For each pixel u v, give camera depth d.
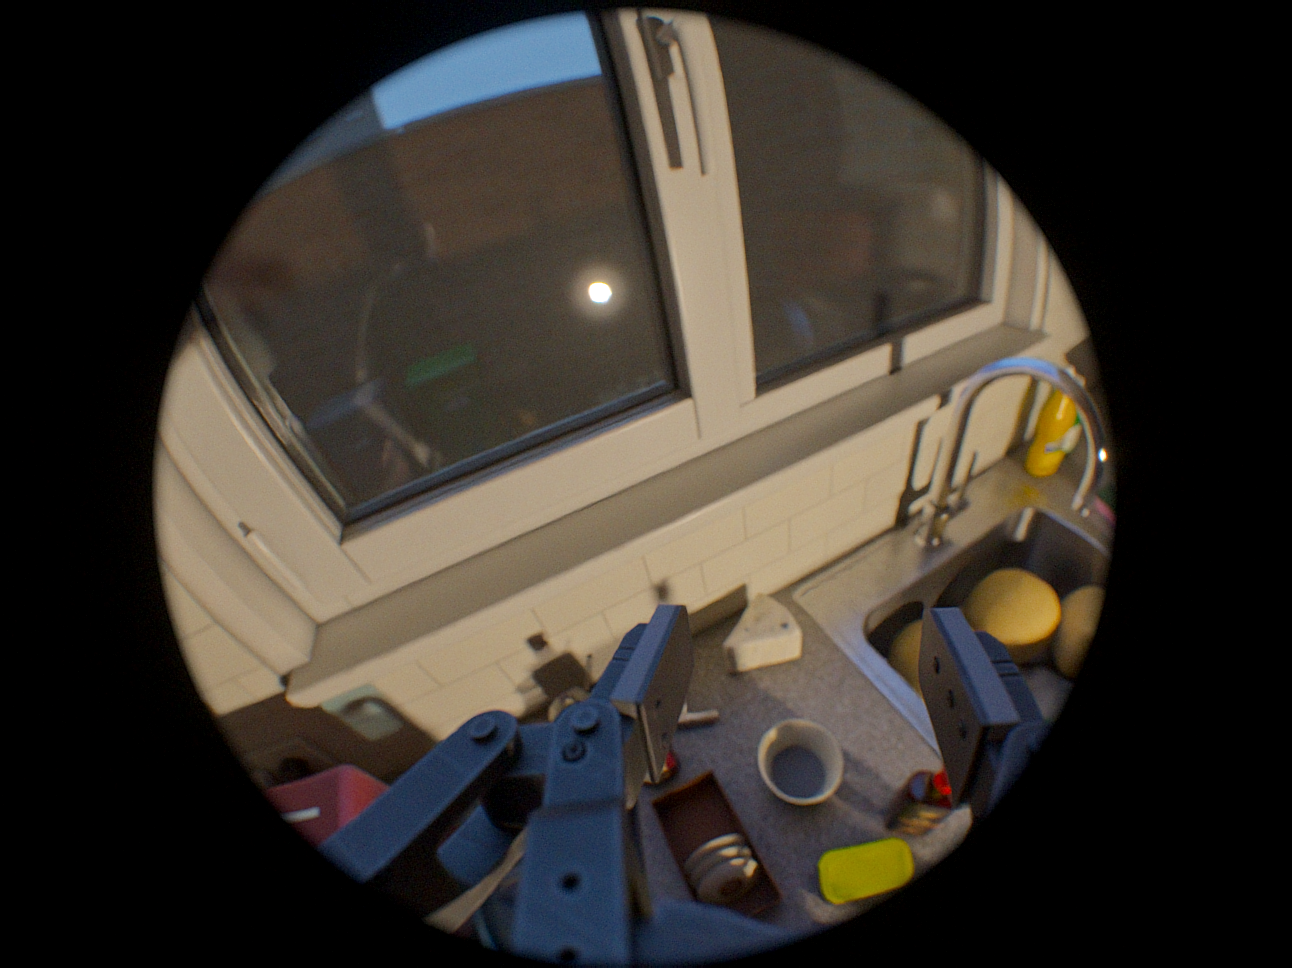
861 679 0.541
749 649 0.559
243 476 0.340
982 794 0.053
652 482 0.544
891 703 0.504
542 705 0.605
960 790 0.060
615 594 0.542
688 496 0.505
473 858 0.066
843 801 0.435
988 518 0.684
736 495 0.491
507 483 0.450
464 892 0.058
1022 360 0.424
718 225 0.395
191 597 0.330
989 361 0.592
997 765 0.051
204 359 0.288
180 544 0.310
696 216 0.383
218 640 0.359
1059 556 0.654
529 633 0.518
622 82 0.323
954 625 0.079
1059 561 0.656
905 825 0.362
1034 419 0.785
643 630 0.105
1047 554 0.679
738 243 0.434
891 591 0.630
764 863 0.375
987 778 0.053
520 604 0.447
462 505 0.443
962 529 0.682
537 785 0.068
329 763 0.492
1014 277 0.623
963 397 0.515
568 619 0.532
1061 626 0.561
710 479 0.521
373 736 0.509
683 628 0.105
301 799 0.312
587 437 0.469
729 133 0.373
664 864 0.427
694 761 0.512
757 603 0.599
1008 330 0.659
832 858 0.359
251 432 0.333
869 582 0.653
